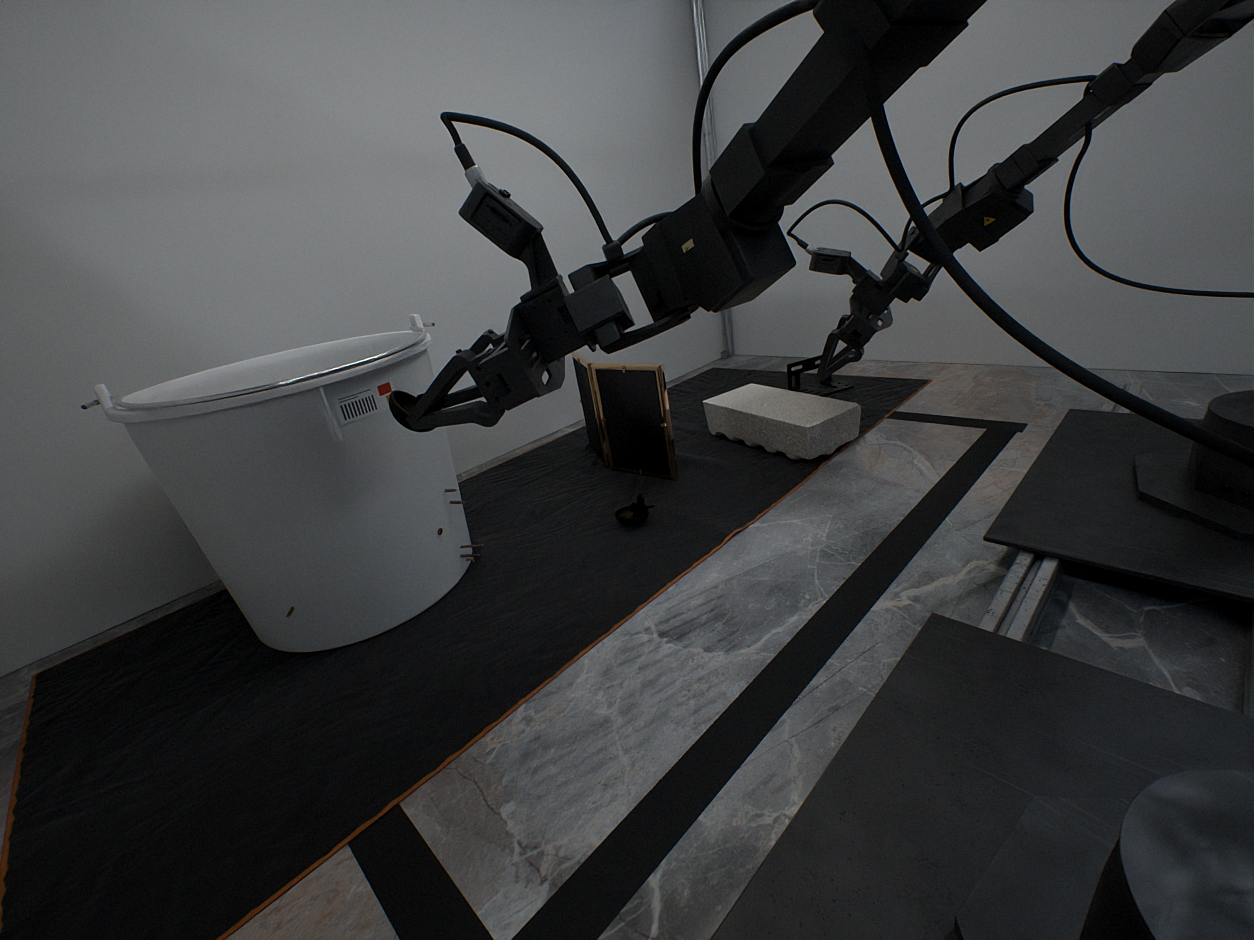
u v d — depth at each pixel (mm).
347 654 580
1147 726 332
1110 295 928
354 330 854
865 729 361
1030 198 626
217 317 734
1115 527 508
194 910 360
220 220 720
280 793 433
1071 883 259
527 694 486
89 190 635
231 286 739
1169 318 889
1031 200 625
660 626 541
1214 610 449
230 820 418
